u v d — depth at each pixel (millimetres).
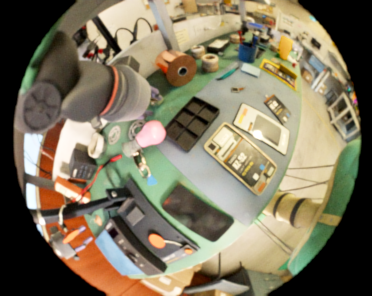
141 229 159
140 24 844
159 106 279
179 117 245
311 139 634
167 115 261
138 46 232
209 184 181
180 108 259
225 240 128
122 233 138
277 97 200
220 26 361
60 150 169
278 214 223
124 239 128
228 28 405
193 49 295
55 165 149
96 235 163
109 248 124
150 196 198
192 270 320
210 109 234
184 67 233
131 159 241
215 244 129
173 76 241
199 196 179
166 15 166
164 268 96
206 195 175
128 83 97
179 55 198
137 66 126
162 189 199
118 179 230
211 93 252
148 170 212
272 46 267
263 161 164
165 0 588
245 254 438
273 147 169
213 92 252
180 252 124
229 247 543
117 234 134
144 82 125
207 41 403
